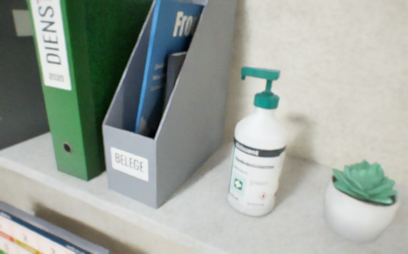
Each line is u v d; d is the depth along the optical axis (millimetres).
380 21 419
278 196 427
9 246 910
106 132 379
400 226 378
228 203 404
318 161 536
